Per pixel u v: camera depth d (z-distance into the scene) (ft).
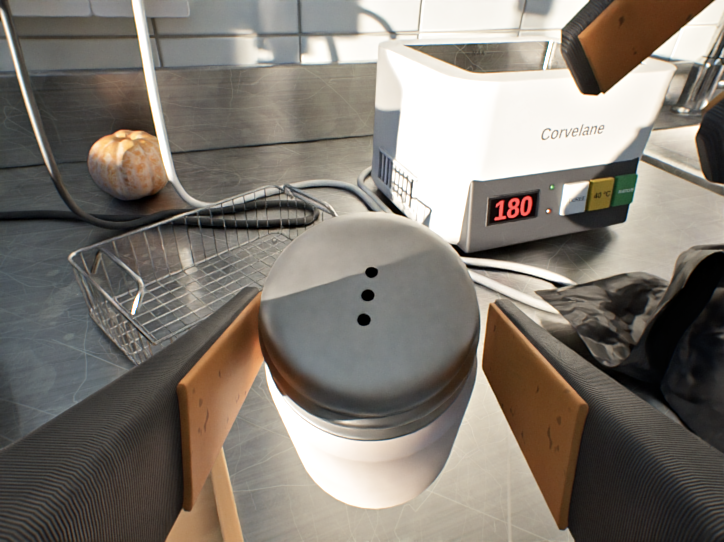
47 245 1.239
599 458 0.171
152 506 0.165
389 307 0.250
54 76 1.529
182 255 1.225
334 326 0.245
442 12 1.935
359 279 0.258
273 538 0.656
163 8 1.475
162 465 0.171
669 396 0.886
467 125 1.087
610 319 1.008
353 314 0.248
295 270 0.262
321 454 0.314
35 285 1.099
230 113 1.788
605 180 1.303
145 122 1.698
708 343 0.924
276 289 0.258
